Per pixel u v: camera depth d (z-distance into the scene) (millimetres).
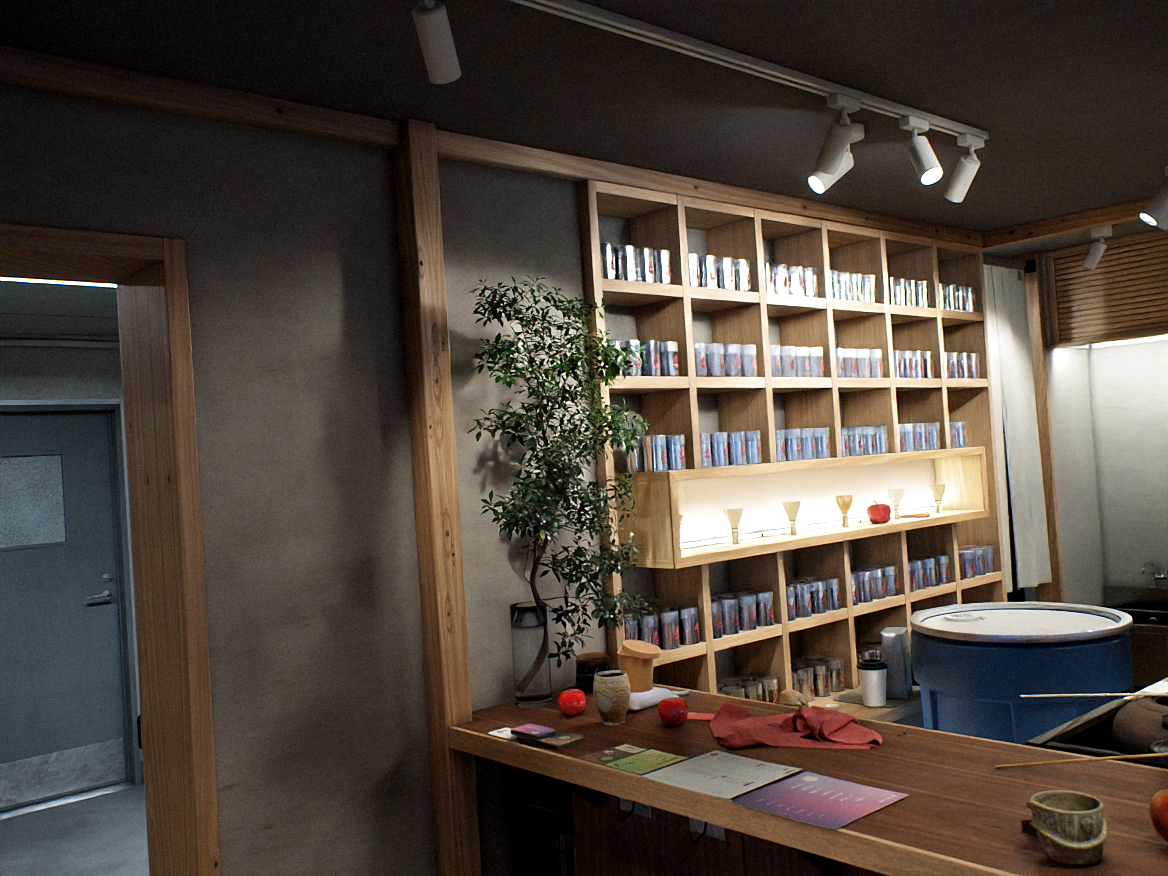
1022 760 1893
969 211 3822
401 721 2417
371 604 2383
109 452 5571
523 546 2504
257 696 2195
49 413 5375
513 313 2470
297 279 2307
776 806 1729
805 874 1862
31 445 5326
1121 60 2353
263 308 2251
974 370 4195
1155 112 2762
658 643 2935
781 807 1723
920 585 3841
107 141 2058
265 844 2189
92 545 5490
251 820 2172
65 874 4265
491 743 2282
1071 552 4859
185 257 2141
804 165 3052
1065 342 4757
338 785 2305
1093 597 4984
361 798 2340
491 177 2676
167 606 2170
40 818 5027
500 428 2651
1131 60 2358
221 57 2016
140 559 2284
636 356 2656
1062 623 3075
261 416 2235
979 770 1852
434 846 2456
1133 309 4540
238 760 2161
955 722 3003
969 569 4069
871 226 3725
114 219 2059
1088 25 2137
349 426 2371
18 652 5236
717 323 3438
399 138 2448
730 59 2141
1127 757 1689
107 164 2056
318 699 2285
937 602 4042
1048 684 2822
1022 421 4691
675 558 2912
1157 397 4870
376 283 2438
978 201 3669
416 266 2424
